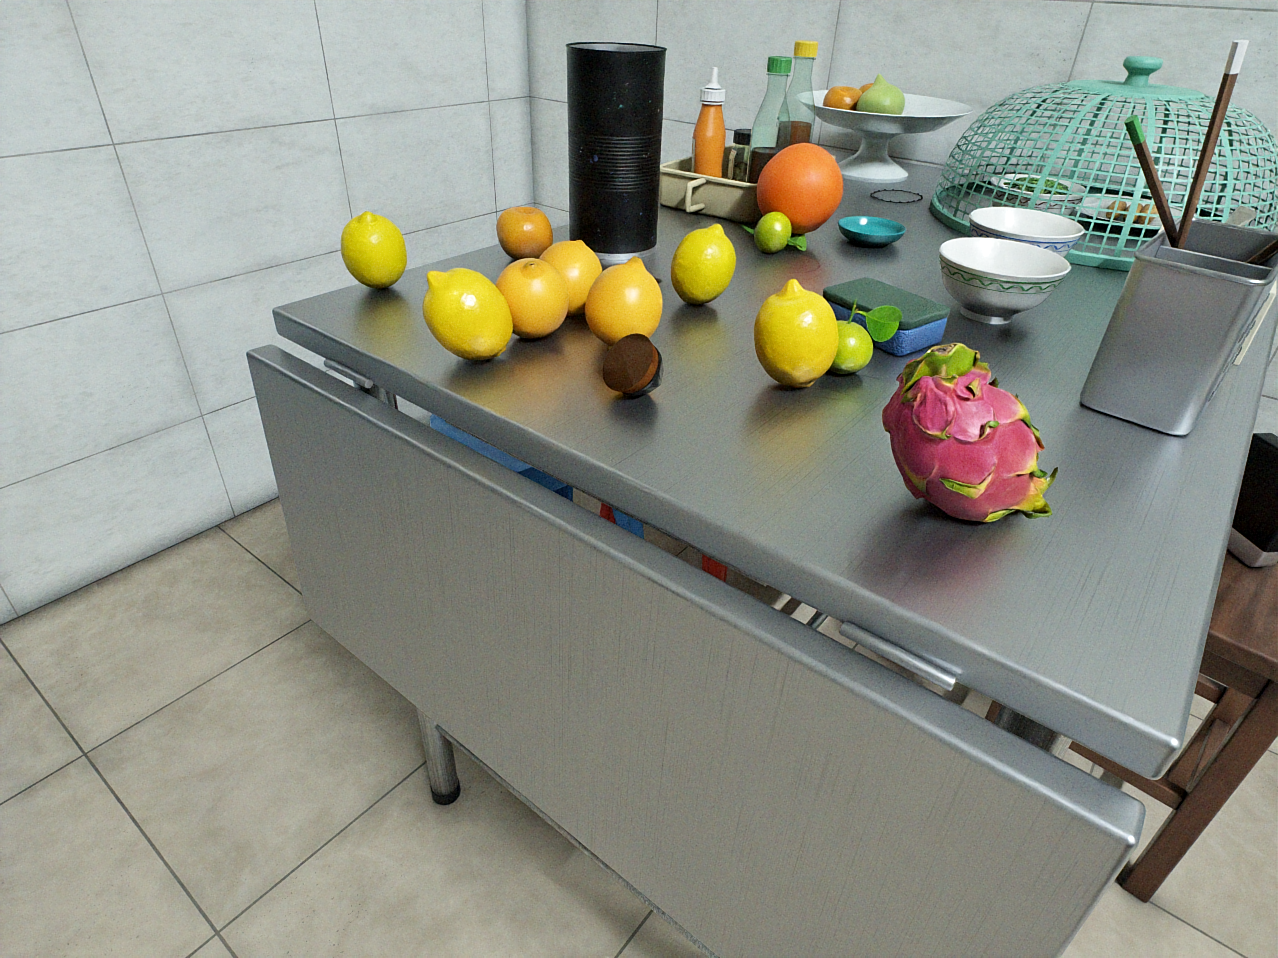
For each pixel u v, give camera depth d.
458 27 1.621
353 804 1.089
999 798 0.348
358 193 1.582
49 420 1.292
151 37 1.206
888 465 0.495
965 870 0.378
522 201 1.943
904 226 0.981
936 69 1.267
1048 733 0.405
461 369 0.589
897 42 1.287
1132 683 0.346
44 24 1.101
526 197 1.949
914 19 1.257
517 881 1.005
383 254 0.684
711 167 0.994
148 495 1.471
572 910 0.977
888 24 1.284
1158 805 1.134
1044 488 0.445
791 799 0.441
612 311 0.588
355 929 0.948
